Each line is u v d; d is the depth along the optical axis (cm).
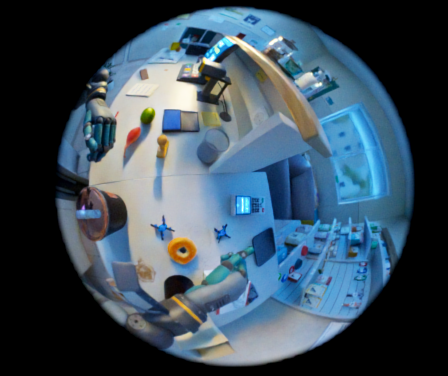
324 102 144.0
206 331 9.9
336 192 168.8
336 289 36.6
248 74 32.4
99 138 6.2
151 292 16.6
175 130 30.9
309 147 24.1
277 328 26.5
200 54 41.5
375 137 67.0
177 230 28.1
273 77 16.5
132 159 22.9
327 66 76.4
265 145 21.0
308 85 20.1
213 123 39.9
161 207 26.7
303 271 89.2
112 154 18.3
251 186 46.7
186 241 26.4
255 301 36.9
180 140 32.7
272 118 14.2
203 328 11.1
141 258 19.4
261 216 47.2
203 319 5.9
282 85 15.6
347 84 66.1
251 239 42.2
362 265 33.8
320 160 194.5
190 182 32.9
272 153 26.6
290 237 148.5
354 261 50.1
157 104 28.0
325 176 189.2
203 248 31.2
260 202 44.6
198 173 34.9
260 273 41.8
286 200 68.2
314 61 95.0
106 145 8.4
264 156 28.4
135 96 21.5
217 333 9.6
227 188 40.1
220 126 43.0
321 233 125.7
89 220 5.9
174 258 23.5
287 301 54.3
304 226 171.3
